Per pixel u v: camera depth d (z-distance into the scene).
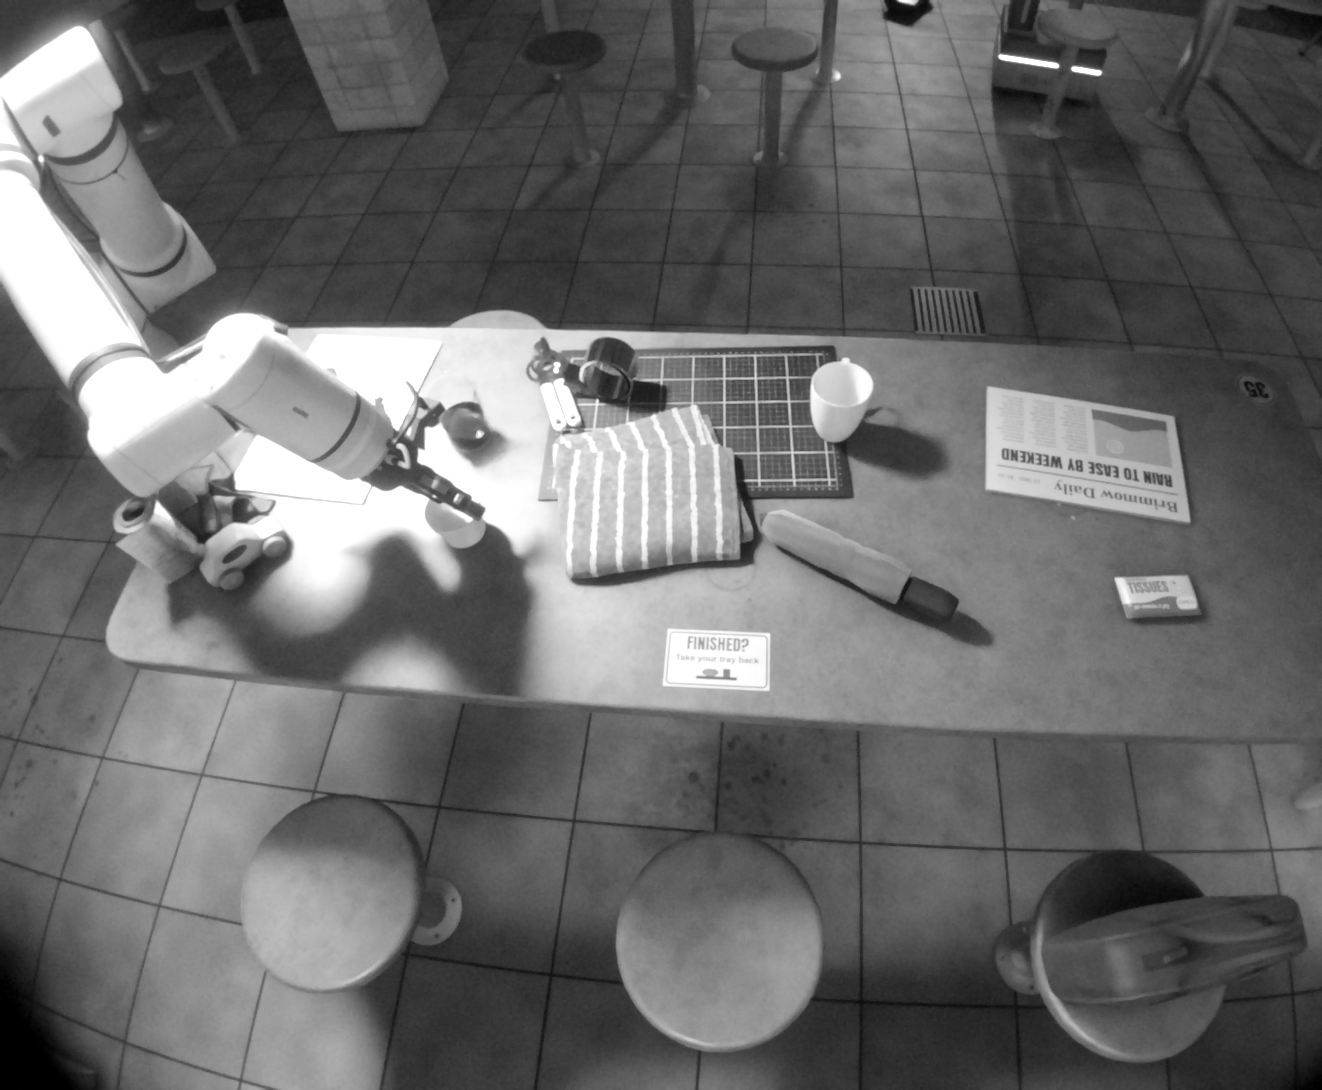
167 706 1.681
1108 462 1.028
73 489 2.060
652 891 1.039
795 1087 1.244
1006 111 2.917
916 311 2.276
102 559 1.918
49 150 0.895
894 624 0.920
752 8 3.526
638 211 2.615
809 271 2.400
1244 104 2.981
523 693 0.892
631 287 2.395
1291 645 0.875
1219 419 1.073
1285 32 3.480
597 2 3.653
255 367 0.690
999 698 0.863
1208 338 2.183
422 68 2.966
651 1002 0.960
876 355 1.167
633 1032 1.305
